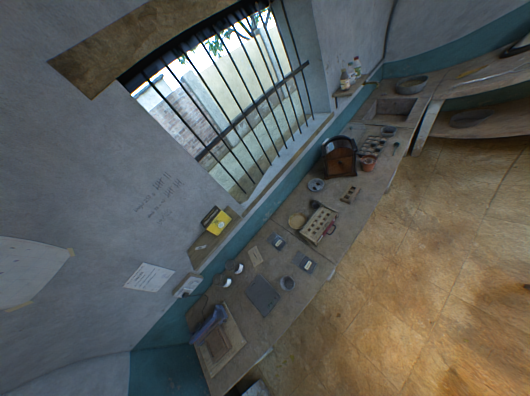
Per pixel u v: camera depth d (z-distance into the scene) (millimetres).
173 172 630
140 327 858
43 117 324
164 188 633
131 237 623
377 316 1041
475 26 975
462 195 1123
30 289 442
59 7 285
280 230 1099
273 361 1211
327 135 1256
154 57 455
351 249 1454
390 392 780
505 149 1152
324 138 1245
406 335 880
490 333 741
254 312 849
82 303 576
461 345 754
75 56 314
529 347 700
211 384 701
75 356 648
